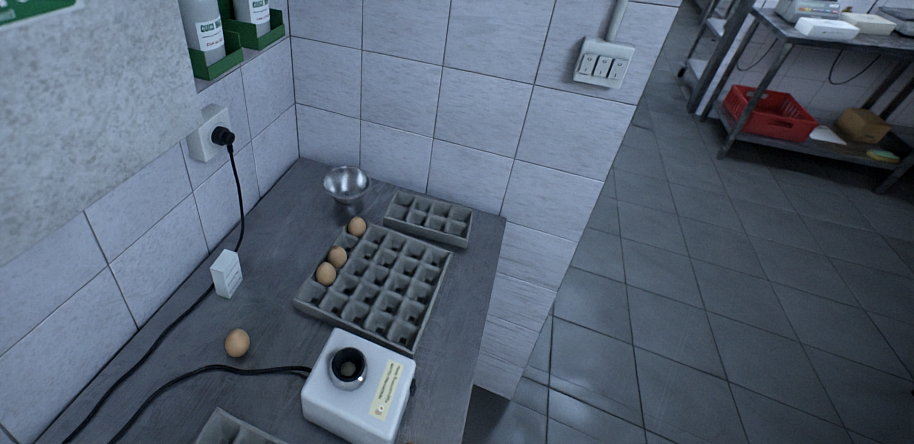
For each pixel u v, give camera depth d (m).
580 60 0.805
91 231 0.670
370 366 0.668
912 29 2.243
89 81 0.451
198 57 0.695
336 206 1.085
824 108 2.878
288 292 0.870
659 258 2.027
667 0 0.729
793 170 2.648
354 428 0.612
